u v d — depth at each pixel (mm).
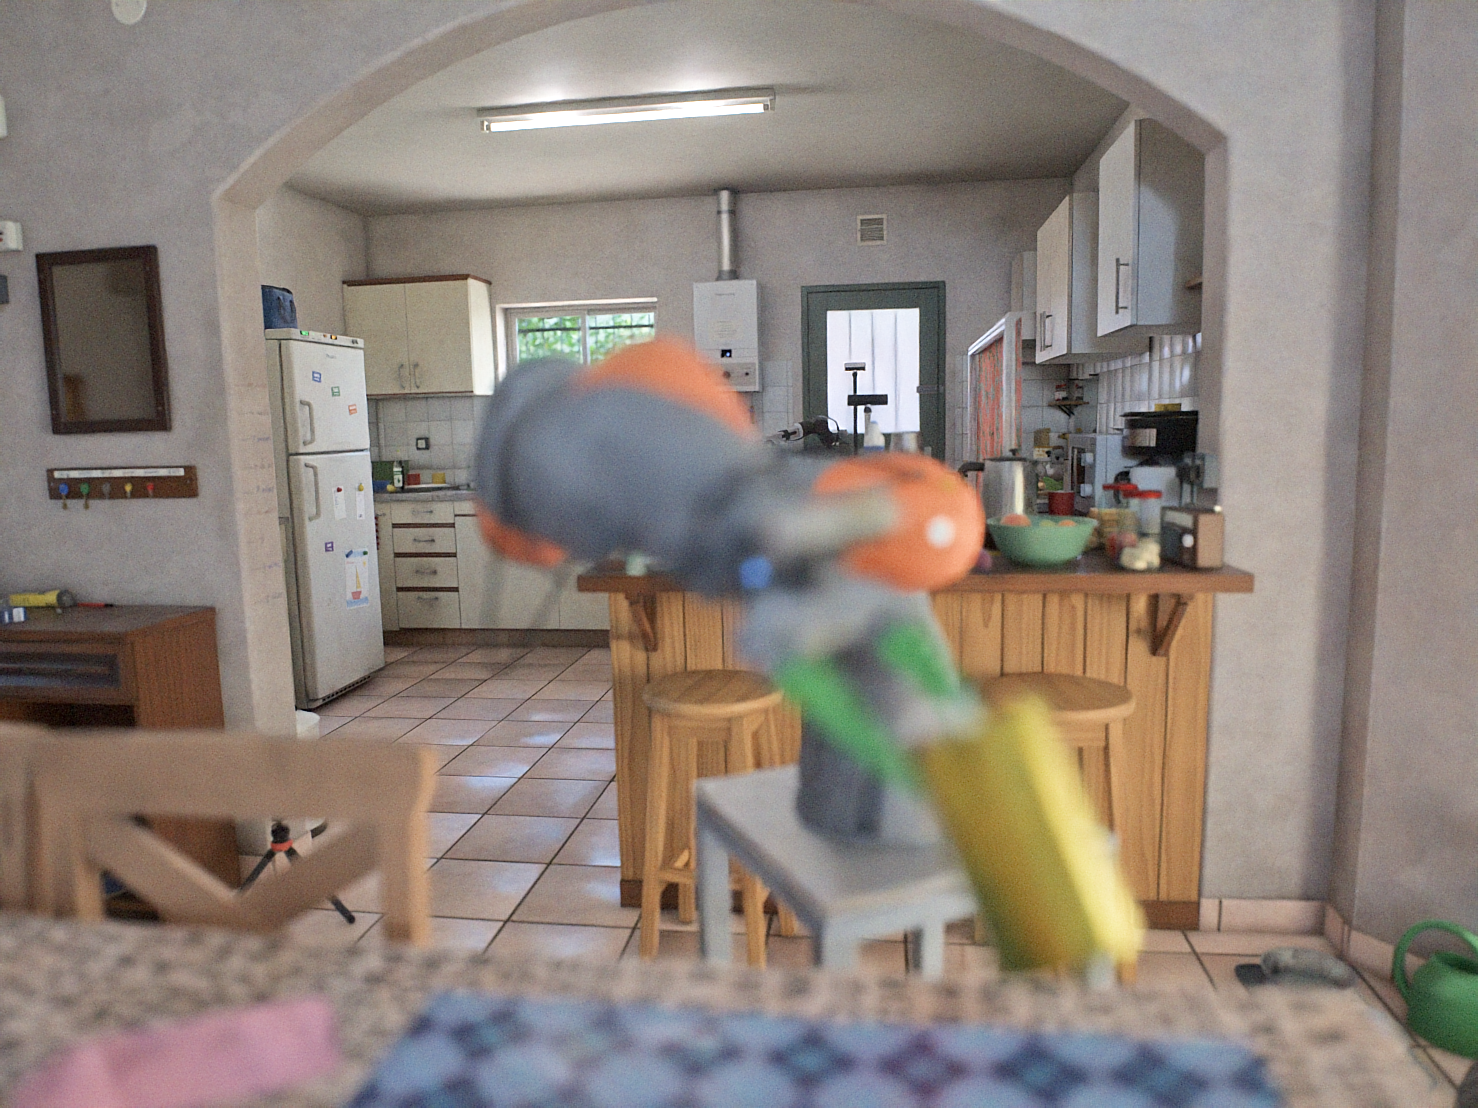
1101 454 3050
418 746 1036
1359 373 2168
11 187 2568
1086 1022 772
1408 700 2061
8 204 2575
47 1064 738
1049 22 2162
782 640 564
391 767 1030
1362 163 2110
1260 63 2112
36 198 2561
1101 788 2375
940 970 1494
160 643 2431
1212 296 2275
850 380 5780
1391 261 2030
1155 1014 778
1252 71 2117
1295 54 2100
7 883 1111
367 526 4797
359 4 2372
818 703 536
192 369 2562
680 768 2405
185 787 1062
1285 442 2210
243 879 2736
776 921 2492
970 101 4098
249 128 2453
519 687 4809
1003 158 5021
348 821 1039
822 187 5588
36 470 2669
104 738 1073
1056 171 5303
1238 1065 711
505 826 3127
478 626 5672
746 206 5708
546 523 658
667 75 3720
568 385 822
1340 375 2174
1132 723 2344
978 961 2280
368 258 6069
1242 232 2164
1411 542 2032
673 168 5096
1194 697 2315
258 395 2677
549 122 4061
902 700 1129
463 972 865
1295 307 2169
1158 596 2271
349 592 4628
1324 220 2136
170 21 2445
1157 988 813
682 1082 713
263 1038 753
